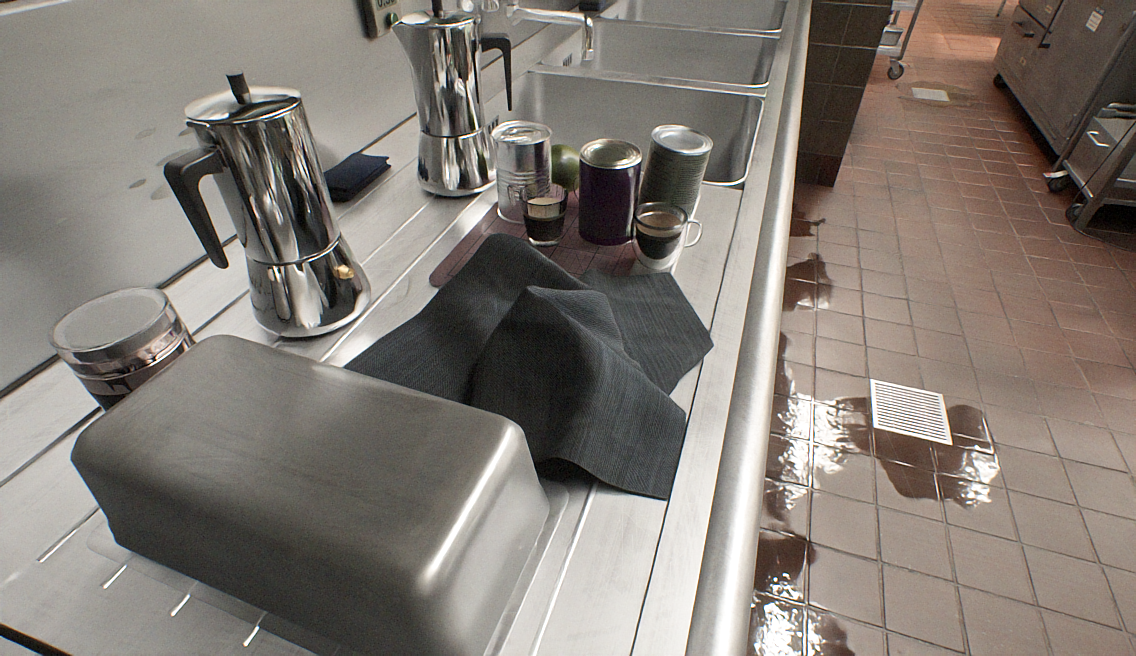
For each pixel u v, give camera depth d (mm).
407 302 650
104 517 446
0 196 506
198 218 477
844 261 2264
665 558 417
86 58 545
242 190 501
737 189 875
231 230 740
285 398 404
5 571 414
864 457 1552
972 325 1971
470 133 796
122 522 404
